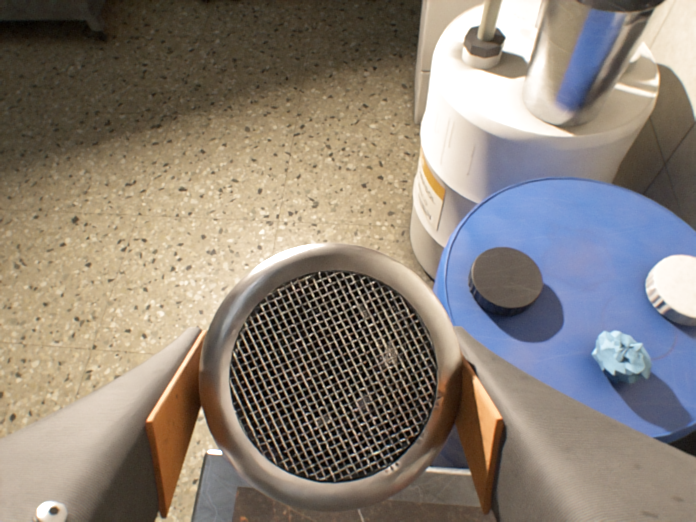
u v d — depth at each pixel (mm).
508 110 803
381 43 1775
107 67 1774
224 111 1632
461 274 656
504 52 876
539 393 82
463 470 248
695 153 844
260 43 1803
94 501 60
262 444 89
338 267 94
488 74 848
